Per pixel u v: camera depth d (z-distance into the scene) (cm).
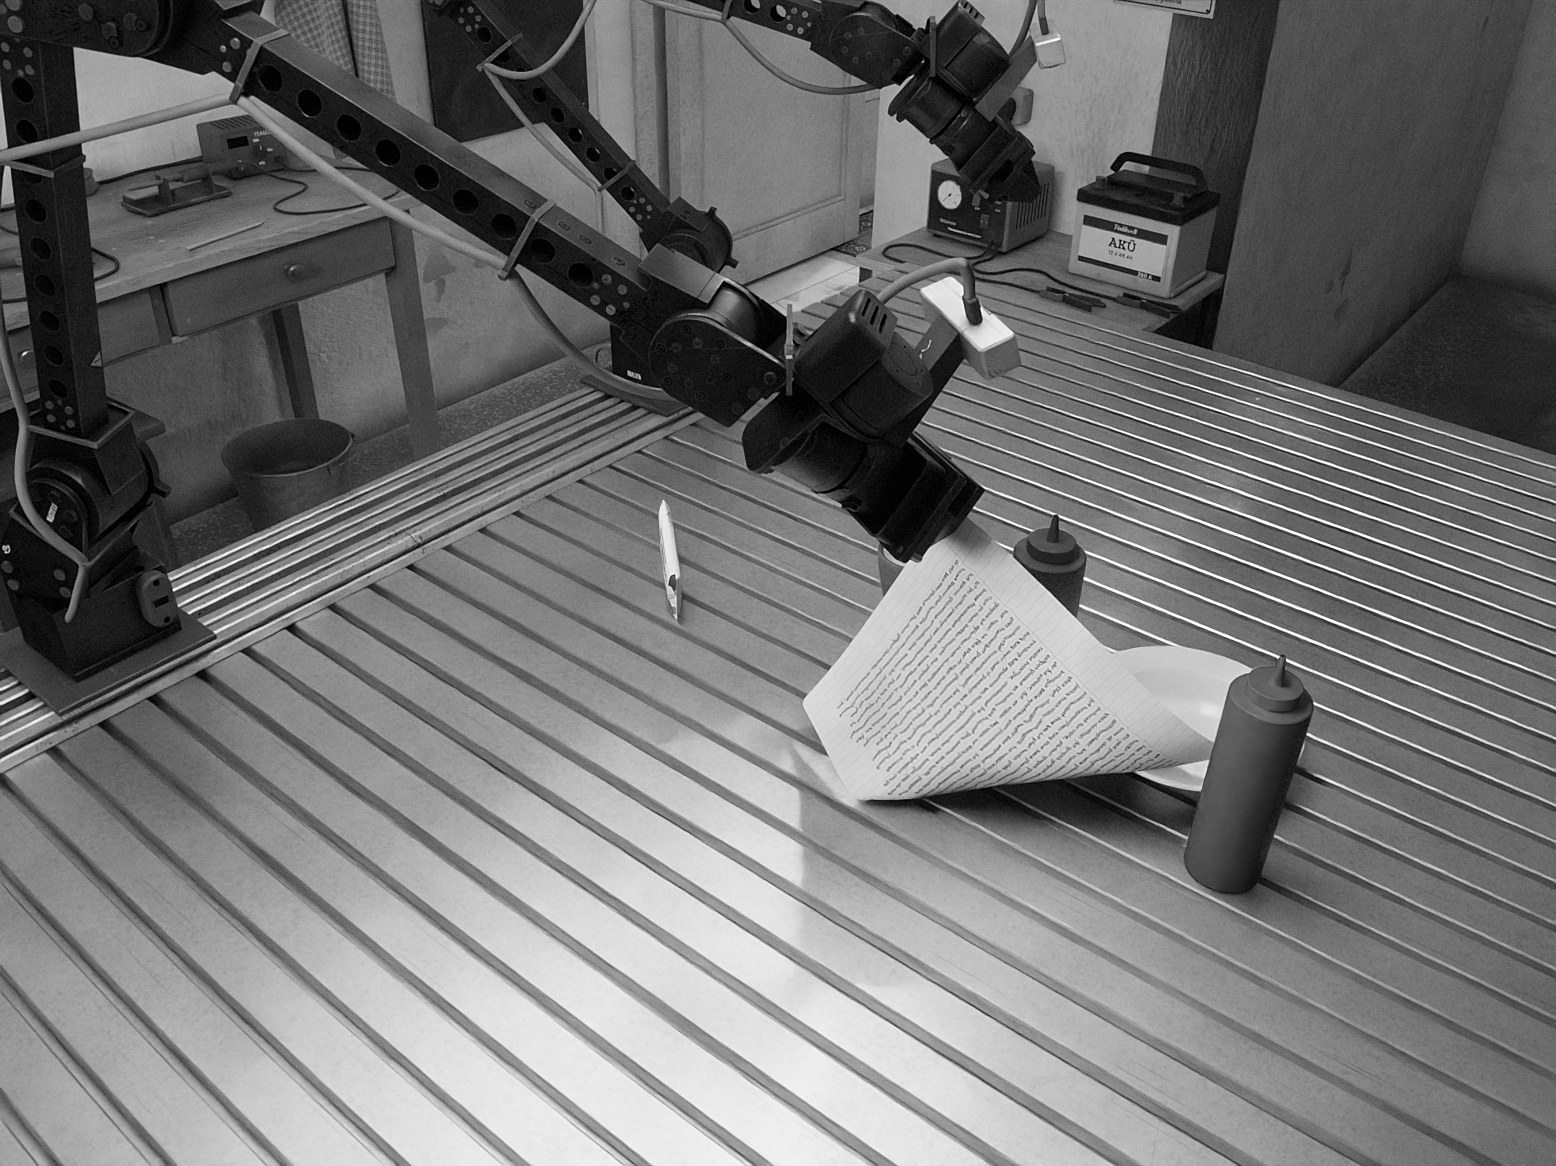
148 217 223.5
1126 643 116.0
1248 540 131.7
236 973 83.1
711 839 95.2
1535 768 103.7
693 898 89.8
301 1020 80.3
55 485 93.4
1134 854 94.2
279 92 76.2
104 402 94.9
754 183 392.9
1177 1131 75.2
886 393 78.4
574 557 125.7
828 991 83.4
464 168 77.3
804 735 104.7
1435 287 419.7
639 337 80.7
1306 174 267.9
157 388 268.2
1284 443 149.6
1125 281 241.5
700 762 101.6
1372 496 139.7
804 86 131.5
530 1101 76.1
